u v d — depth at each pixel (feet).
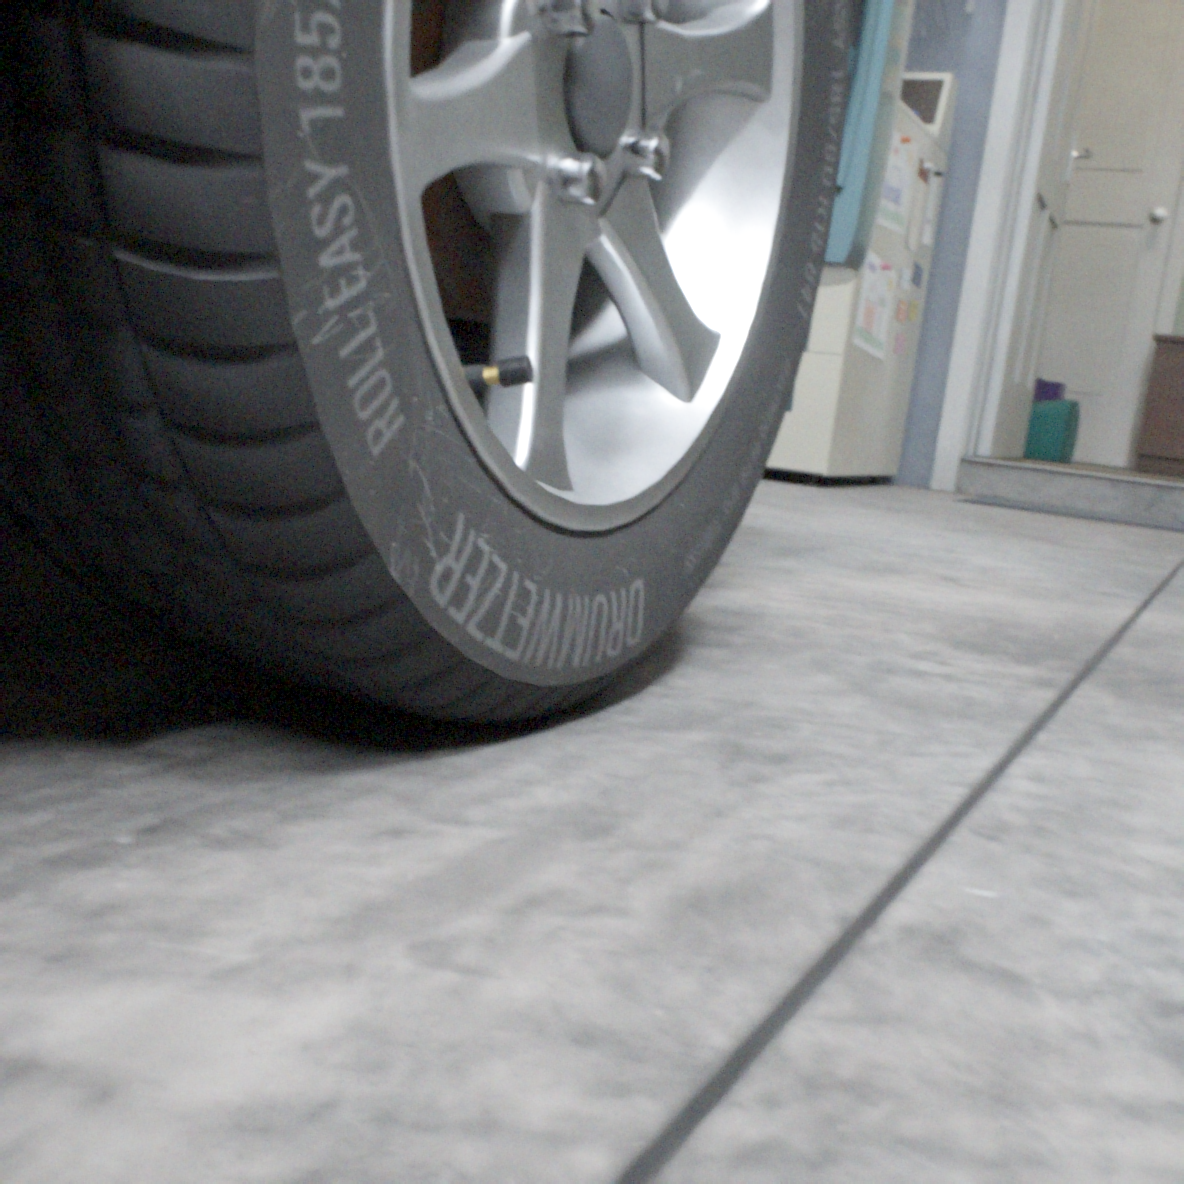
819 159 2.683
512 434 1.988
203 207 1.278
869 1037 1.201
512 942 1.313
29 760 1.685
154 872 1.379
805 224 2.687
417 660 1.735
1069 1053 1.217
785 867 1.624
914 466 12.633
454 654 1.773
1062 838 1.883
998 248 12.181
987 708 2.724
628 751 2.067
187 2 1.212
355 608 1.609
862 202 3.054
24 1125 0.918
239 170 1.280
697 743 2.165
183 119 1.243
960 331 12.288
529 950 1.299
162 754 1.769
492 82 1.790
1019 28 11.835
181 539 1.586
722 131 2.564
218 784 1.680
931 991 1.316
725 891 1.520
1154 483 11.695
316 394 1.416
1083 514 10.750
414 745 1.949
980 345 12.272
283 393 1.393
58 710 1.919
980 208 12.115
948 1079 1.141
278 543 1.507
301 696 2.162
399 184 1.508
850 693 2.709
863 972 1.342
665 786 1.904
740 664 2.876
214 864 1.419
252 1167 0.902
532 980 1.235
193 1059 1.028
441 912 1.365
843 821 1.839
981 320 12.210
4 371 1.505
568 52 1.966
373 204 1.448
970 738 2.436
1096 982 1.387
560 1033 1.140
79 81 1.275
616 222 2.200
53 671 2.132
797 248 2.677
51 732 1.811
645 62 2.196
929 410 12.526
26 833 1.443
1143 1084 1.174
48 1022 1.057
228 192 1.279
